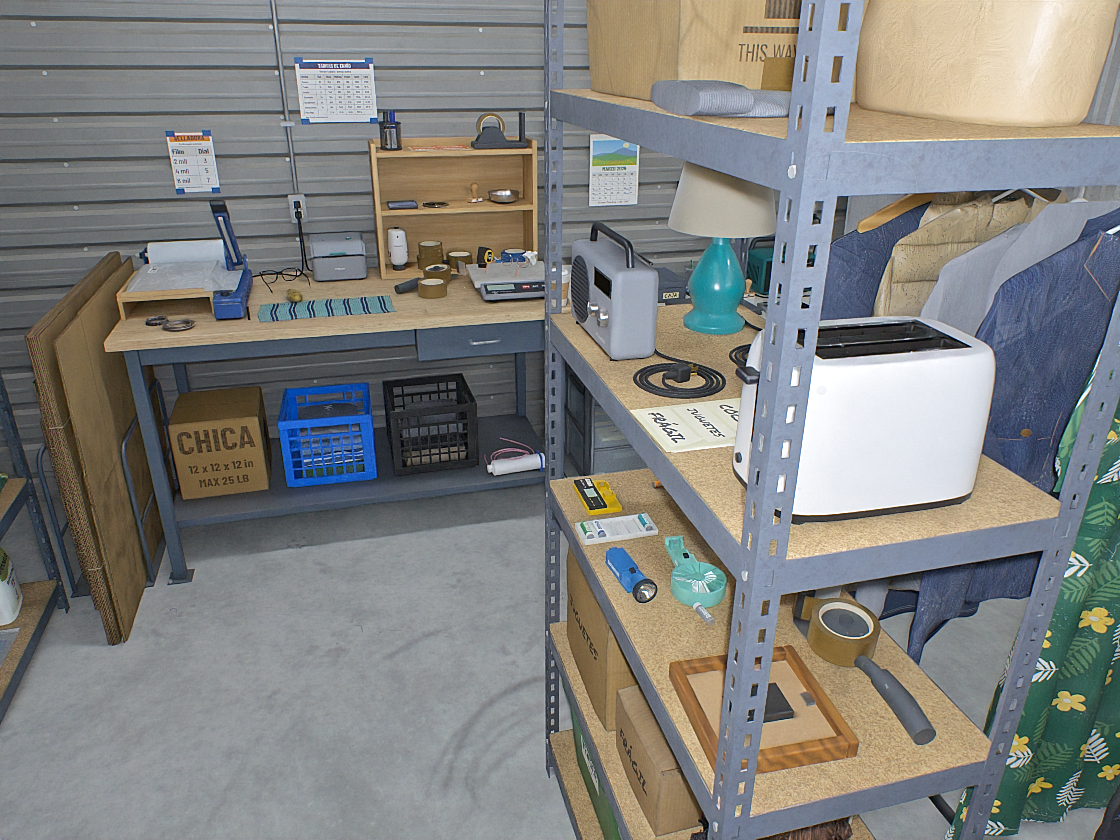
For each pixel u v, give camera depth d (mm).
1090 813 2050
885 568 912
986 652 2594
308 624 2693
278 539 3152
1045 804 1425
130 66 2886
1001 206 1408
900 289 1435
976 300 1327
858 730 1155
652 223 3642
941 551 925
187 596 2823
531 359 3737
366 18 3014
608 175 3473
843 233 3891
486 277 2992
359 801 2066
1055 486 1099
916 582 1549
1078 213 1265
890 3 977
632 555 1547
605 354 1441
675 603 1415
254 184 3137
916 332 956
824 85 669
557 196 1567
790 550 884
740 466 999
